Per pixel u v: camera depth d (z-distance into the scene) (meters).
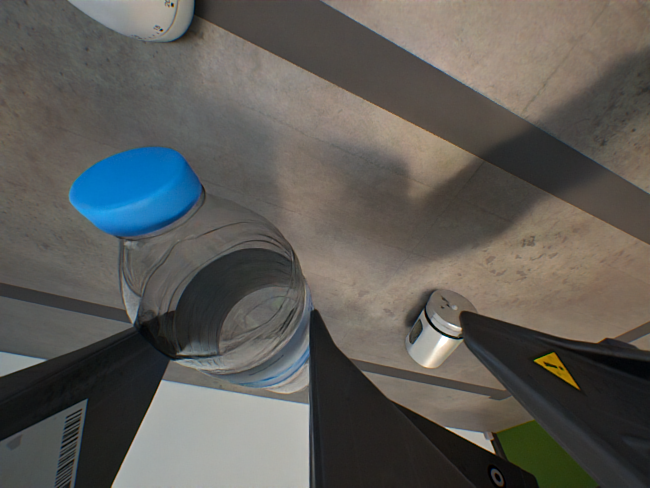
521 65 0.169
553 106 0.185
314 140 0.204
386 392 0.541
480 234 0.262
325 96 0.184
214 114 0.193
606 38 0.159
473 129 0.196
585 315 0.350
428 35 0.160
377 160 0.214
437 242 0.270
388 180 0.225
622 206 0.237
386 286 0.318
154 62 0.172
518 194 0.232
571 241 0.266
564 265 0.289
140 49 0.167
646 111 0.185
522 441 1.537
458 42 0.162
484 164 0.214
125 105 0.190
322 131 0.199
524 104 0.184
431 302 0.296
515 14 0.153
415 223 0.255
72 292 0.338
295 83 0.179
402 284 0.315
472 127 0.195
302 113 0.191
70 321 0.384
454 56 0.167
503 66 0.170
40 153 0.215
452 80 0.176
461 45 0.163
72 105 0.190
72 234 0.272
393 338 0.398
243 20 0.157
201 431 0.482
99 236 0.273
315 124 0.196
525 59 0.167
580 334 0.382
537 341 0.063
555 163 0.212
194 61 0.171
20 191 0.239
